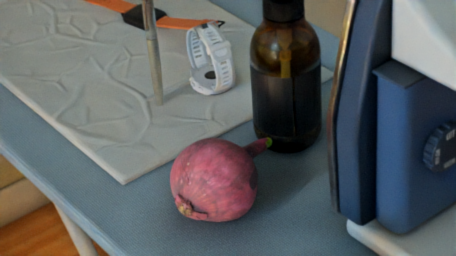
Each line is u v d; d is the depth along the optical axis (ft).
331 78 3.465
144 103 3.398
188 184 2.795
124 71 3.558
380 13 2.452
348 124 2.599
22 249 7.146
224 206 2.799
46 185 3.115
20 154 3.236
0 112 3.424
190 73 3.459
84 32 3.780
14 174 7.261
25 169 3.195
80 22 3.838
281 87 2.995
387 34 2.498
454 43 2.364
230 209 2.813
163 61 3.593
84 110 3.383
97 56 3.644
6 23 3.865
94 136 3.263
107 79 3.524
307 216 2.925
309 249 2.819
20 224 7.355
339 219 2.907
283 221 2.915
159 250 2.851
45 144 3.269
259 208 2.965
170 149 3.186
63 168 3.167
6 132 3.333
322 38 3.667
